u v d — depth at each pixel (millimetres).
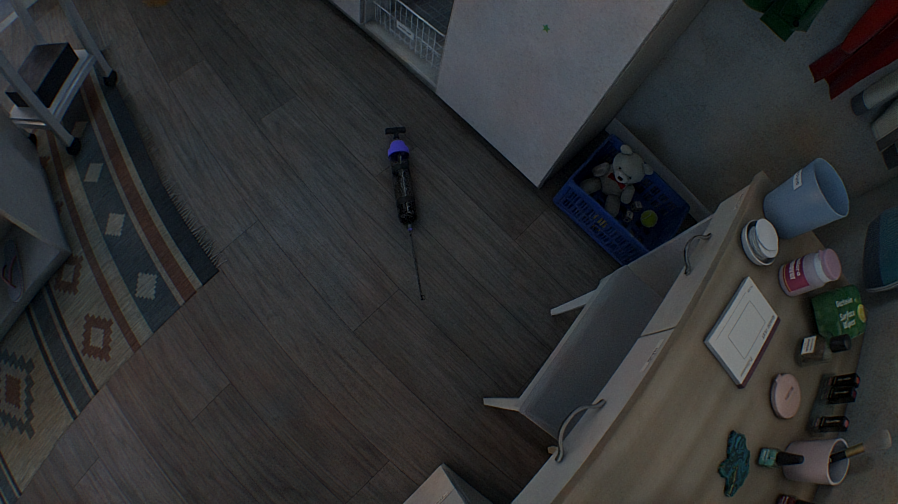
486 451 1083
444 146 1409
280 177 1196
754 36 985
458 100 1318
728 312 547
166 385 863
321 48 1420
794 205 593
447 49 1173
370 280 1172
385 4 1263
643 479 434
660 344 555
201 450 835
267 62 1330
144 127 1088
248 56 1315
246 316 1020
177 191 1066
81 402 720
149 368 859
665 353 514
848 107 897
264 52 1341
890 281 620
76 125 977
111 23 1160
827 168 589
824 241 1070
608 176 1385
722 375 519
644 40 747
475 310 1232
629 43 774
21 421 577
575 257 1396
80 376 747
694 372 508
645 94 1415
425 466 1020
